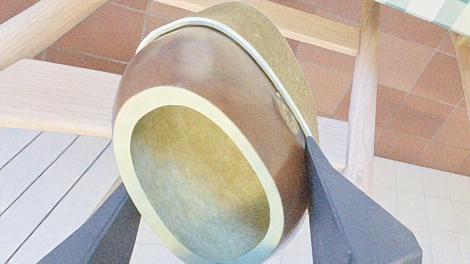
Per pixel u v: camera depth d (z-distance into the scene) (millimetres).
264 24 193
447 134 1637
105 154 1034
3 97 273
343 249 105
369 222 112
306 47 1282
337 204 119
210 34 144
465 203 1682
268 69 160
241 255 137
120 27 1147
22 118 266
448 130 1623
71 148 1011
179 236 122
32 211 881
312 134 173
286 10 488
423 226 1474
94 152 1027
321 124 374
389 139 1602
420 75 1424
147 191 118
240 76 137
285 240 134
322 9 1210
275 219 128
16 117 265
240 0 461
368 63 467
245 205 167
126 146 112
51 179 941
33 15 322
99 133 281
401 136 1602
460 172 1808
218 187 162
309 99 205
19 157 950
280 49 192
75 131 277
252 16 188
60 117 275
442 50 1372
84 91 298
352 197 123
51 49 1156
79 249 96
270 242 128
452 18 390
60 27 334
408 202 1534
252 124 128
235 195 167
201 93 118
